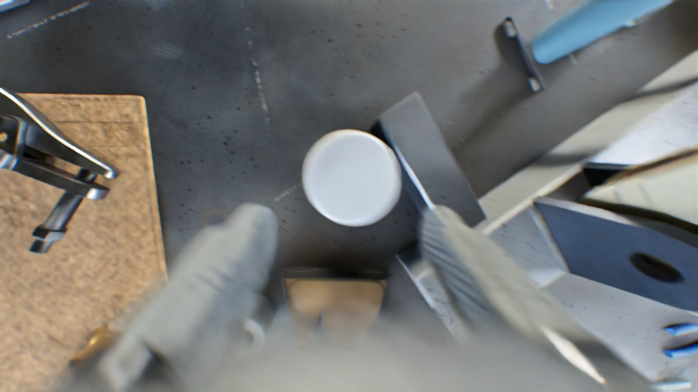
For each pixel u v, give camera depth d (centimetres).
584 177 26.9
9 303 29.5
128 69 27.7
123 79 27.8
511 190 31.0
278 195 31.5
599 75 33.7
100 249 29.7
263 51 28.9
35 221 28.5
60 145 25.1
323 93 30.3
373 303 32.6
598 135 30.1
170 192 30.0
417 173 26.9
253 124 29.9
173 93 28.5
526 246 27.4
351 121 31.1
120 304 30.9
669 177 15.9
